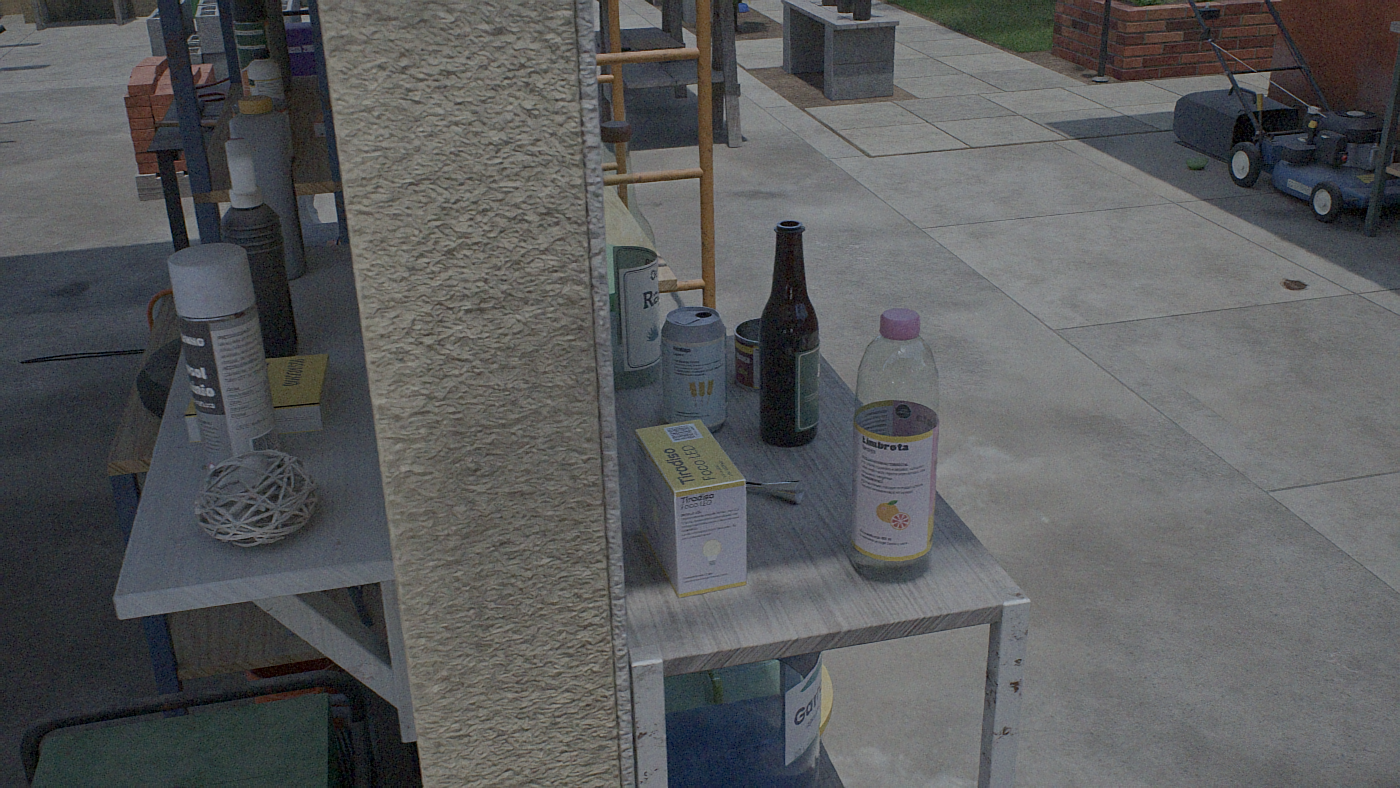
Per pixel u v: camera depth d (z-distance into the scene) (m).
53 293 5.262
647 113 7.821
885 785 2.601
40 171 6.956
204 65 6.895
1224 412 4.053
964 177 6.442
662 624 1.081
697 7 3.817
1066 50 8.918
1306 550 3.336
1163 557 3.323
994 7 10.936
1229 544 3.371
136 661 3.030
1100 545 3.381
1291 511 3.511
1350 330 4.609
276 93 2.546
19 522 3.619
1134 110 7.582
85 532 3.562
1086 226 5.715
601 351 0.916
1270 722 2.744
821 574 1.143
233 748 1.844
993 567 1.147
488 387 0.906
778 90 8.301
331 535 1.143
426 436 0.909
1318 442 3.861
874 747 2.703
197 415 1.204
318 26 2.067
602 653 1.012
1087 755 2.666
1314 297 4.899
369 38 0.800
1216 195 6.077
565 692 1.017
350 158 0.825
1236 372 4.316
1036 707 2.806
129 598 1.066
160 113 6.302
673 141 7.209
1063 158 6.710
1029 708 2.803
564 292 0.892
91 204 6.380
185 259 1.151
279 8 2.740
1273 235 5.548
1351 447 3.828
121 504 2.292
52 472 3.880
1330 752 2.657
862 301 4.972
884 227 5.769
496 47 0.820
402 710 1.278
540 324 0.897
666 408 1.386
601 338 0.912
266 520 1.126
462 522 0.941
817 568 1.152
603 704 1.030
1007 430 3.978
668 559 1.127
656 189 6.381
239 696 1.942
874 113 7.664
